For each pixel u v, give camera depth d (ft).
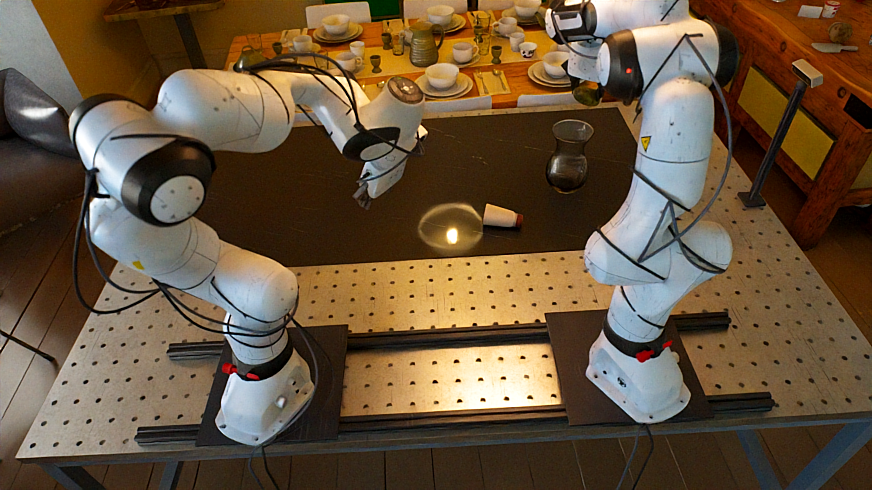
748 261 4.799
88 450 3.827
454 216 5.412
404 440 3.797
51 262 9.203
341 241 5.234
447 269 4.913
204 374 4.238
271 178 6.023
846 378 3.931
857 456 6.183
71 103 10.547
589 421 3.673
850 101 7.140
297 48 8.574
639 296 3.411
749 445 5.613
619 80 2.857
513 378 4.077
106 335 4.563
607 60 2.881
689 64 2.800
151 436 3.773
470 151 6.201
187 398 4.092
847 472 6.062
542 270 4.847
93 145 2.217
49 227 9.869
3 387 7.438
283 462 6.489
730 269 4.742
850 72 7.327
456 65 8.200
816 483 4.658
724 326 4.275
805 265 4.731
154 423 3.955
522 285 4.732
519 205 5.483
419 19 9.330
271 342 3.514
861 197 7.895
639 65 2.799
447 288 4.751
